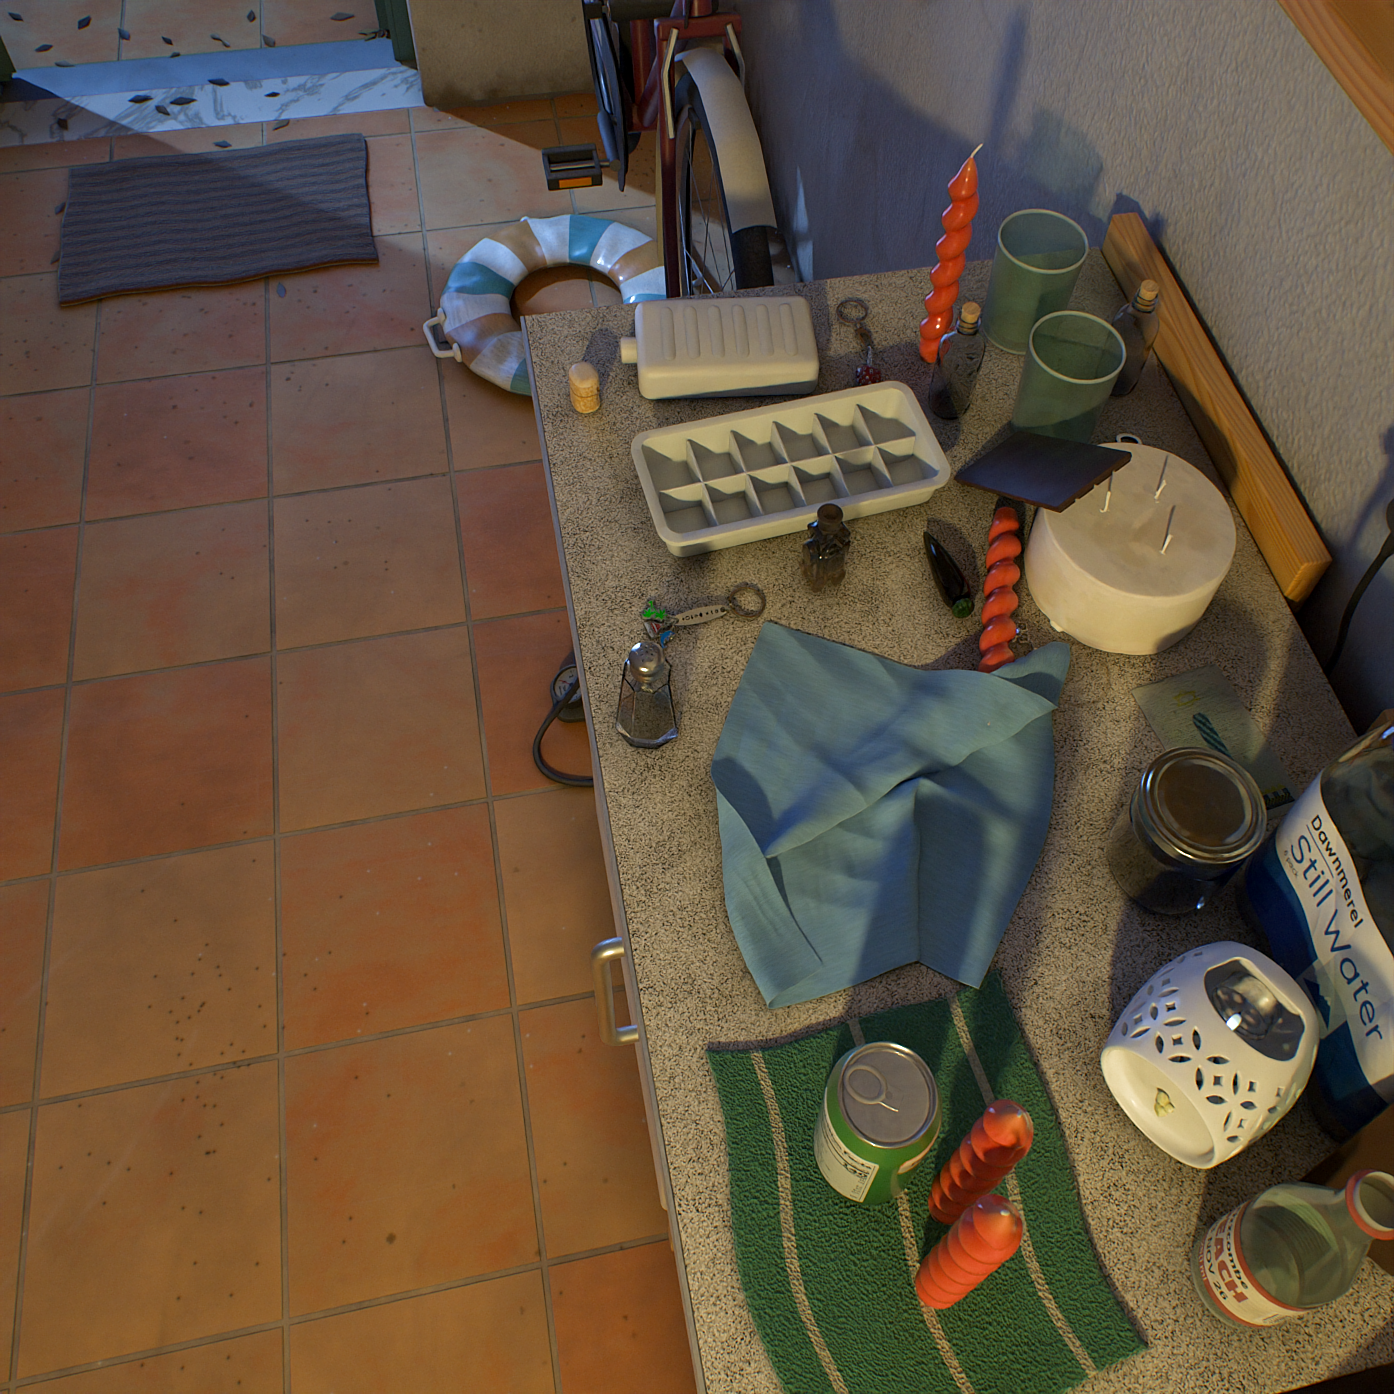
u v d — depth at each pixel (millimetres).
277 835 1872
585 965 1782
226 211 2586
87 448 2252
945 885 865
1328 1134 788
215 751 1940
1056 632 982
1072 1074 802
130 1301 1540
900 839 873
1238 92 1045
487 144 2742
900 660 963
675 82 1721
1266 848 820
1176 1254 748
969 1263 614
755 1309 721
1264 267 1043
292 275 2503
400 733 1968
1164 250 1190
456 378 2372
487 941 1795
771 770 908
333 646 2048
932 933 847
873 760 901
